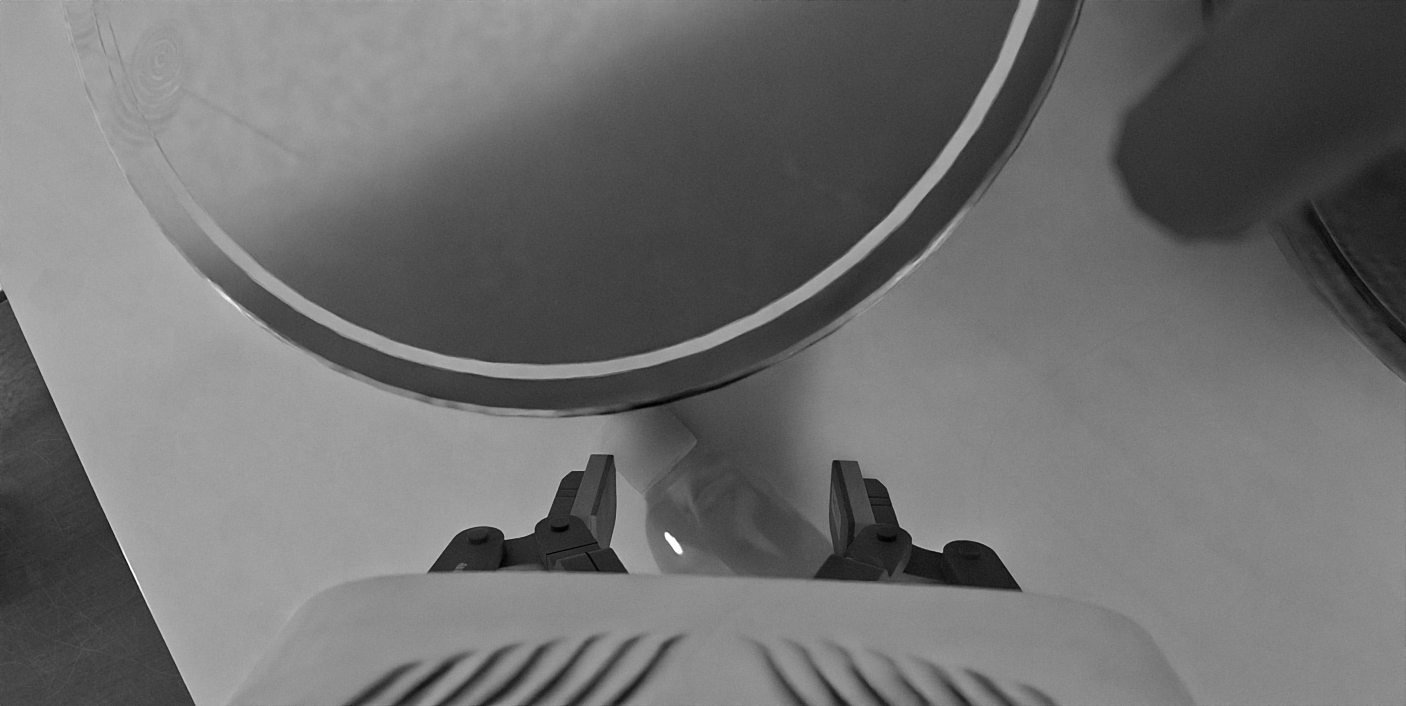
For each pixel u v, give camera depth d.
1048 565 0.261
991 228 0.255
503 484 0.283
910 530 0.266
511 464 0.282
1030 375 0.257
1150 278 0.251
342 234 0.133
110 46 0.136
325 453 0.290
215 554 0.299
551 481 0.280
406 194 0.131
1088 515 0.258
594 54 0.126
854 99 0.121
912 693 0.077
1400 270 0.219
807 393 0.267
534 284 0.130
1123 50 0.247
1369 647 0.250
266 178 0.134
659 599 0.085
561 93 0.127
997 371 0.258
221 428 0.295
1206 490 0.253
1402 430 0.244
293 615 0.090
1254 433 0.250
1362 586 0.249
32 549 0.555
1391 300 0.220
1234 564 0.254
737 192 0.124
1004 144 0.118
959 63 0.119
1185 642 0.257
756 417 0.269
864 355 0.263
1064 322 0.255
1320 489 0.249
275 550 0.296
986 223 0.256
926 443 0.263
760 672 0.077
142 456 0.300
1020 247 0.255
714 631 0.081
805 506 0.270
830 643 0.080
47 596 0.557
